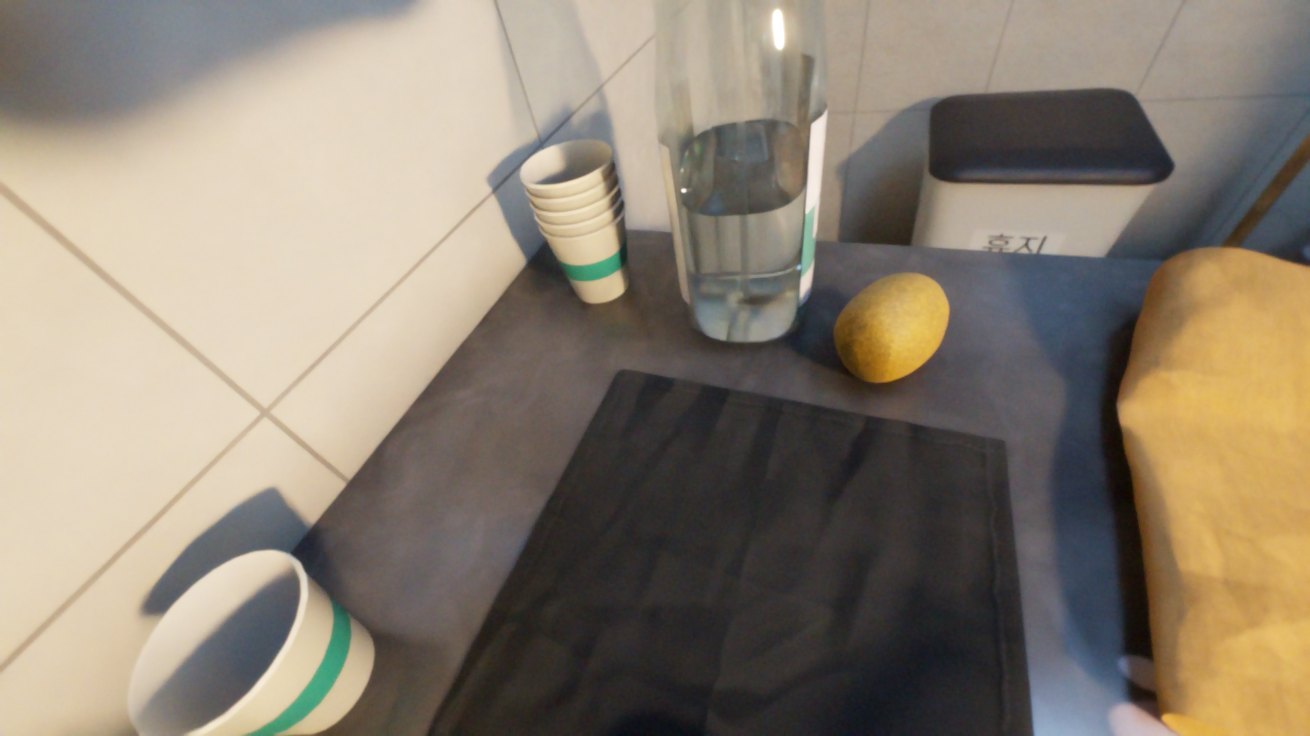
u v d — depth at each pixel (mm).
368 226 245
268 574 178
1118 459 188
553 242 284
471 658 184
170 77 169
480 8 290
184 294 182
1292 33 828
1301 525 150
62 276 153
